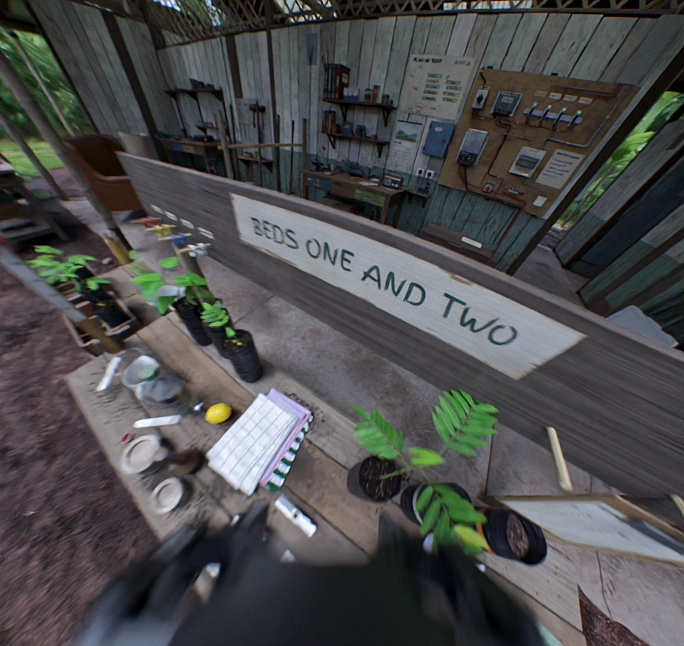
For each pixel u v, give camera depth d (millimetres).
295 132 2763
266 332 1576
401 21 1576
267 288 422
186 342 726
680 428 151
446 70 1630
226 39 2409
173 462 400
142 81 3144
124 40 2749
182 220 461
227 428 551
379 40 1728
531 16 1224
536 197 1799
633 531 203
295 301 392
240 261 419
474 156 1828
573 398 196
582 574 763
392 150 2286
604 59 1168
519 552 325
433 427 1208
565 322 163
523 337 192
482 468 1060
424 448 1119
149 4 2800
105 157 2510
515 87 1456
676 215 1731
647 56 1056
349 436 578
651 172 2246
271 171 3389
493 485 1003
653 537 184
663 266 1662
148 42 2954
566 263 3262
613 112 1257
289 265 337
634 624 660
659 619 670
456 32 1458
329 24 1829
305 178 2522
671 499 187
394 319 282
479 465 1071
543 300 164
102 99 2889
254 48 2316
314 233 267
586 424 203
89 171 2128
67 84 8161
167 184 402
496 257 2362
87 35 2464
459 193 2191
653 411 157
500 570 392
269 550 68
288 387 662
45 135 1301
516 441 1178
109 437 485
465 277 194
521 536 339
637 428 173
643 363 144
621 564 788
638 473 197
